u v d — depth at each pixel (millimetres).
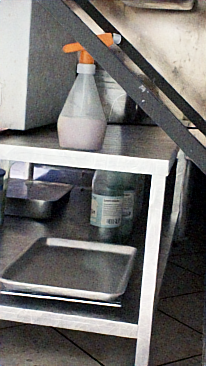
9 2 1218
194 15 2128
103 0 2171
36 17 1254
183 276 1881
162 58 2170
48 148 1106
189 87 2171
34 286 1222
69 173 2661
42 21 1302
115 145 1233
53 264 1417
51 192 2025
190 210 2840
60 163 1105
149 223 1099
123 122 1752
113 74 1021
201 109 2176
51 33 1384
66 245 1552
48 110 1429
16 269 1340
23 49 1229
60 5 1017
